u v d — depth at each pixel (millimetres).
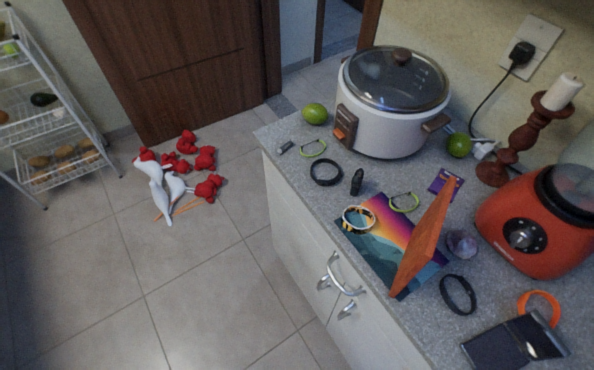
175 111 1819
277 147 803
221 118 2044
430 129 647
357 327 866
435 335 553
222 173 1806
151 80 1611
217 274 1461
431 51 884
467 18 759
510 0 667
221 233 1584
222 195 1718
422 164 782
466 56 804
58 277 1434
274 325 1338
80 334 1299
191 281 1438
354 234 661
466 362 529
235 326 1332
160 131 1860
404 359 675
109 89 1710
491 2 700
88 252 1507
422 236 509
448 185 494
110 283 1424
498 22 706
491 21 717
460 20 776
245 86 1966
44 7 1325
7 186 1717
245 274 1464
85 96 1664
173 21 1468
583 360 536
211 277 1452
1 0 1237
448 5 785
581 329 565
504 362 521
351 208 684
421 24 873
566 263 548
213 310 1367
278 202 991
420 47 909
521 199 571
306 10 2084
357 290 690
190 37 1564
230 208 1671
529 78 700
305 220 834
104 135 1868
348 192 727
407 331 560
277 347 1289
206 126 2025
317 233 797
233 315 1357
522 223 569
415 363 633
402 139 693
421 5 847
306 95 2232
